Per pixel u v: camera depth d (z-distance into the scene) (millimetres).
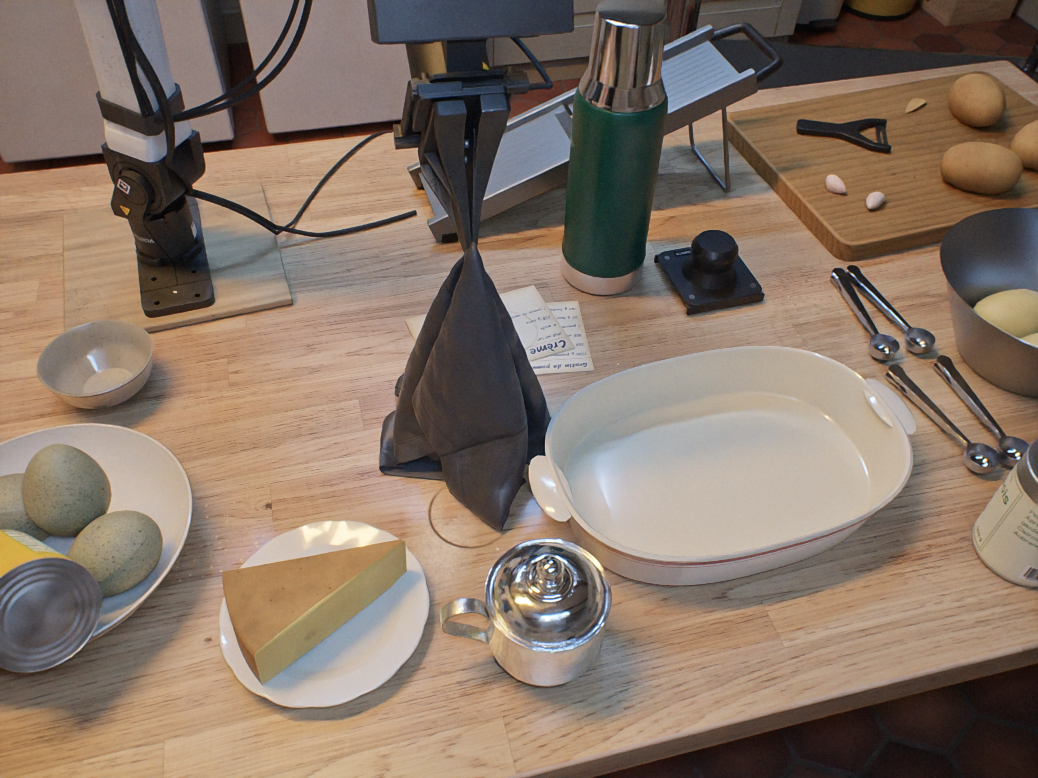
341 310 936
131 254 974
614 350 904
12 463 746
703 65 1026
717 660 676
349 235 1024
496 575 629
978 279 935
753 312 949
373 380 867
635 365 890
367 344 902
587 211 888
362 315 931
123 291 933
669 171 1130
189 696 648
